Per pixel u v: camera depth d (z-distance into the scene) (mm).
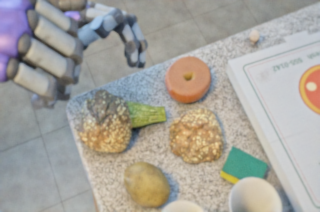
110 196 901
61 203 1869
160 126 985
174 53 2286
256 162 919
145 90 1033
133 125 955
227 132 981
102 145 919
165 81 1011
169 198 901
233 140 971
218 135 946
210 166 939
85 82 2183
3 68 606
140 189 844
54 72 666
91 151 951
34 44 637
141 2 2462
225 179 924
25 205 1862
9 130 2040
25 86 634
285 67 1018
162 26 2377
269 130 933
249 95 977
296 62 1026
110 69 2226
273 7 2463
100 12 919
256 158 923
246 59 1027
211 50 1097
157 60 2261
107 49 2290
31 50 633
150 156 948
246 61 1024
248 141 971
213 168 936
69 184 1913
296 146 915
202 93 996
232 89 1039
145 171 850
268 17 2424
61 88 703
